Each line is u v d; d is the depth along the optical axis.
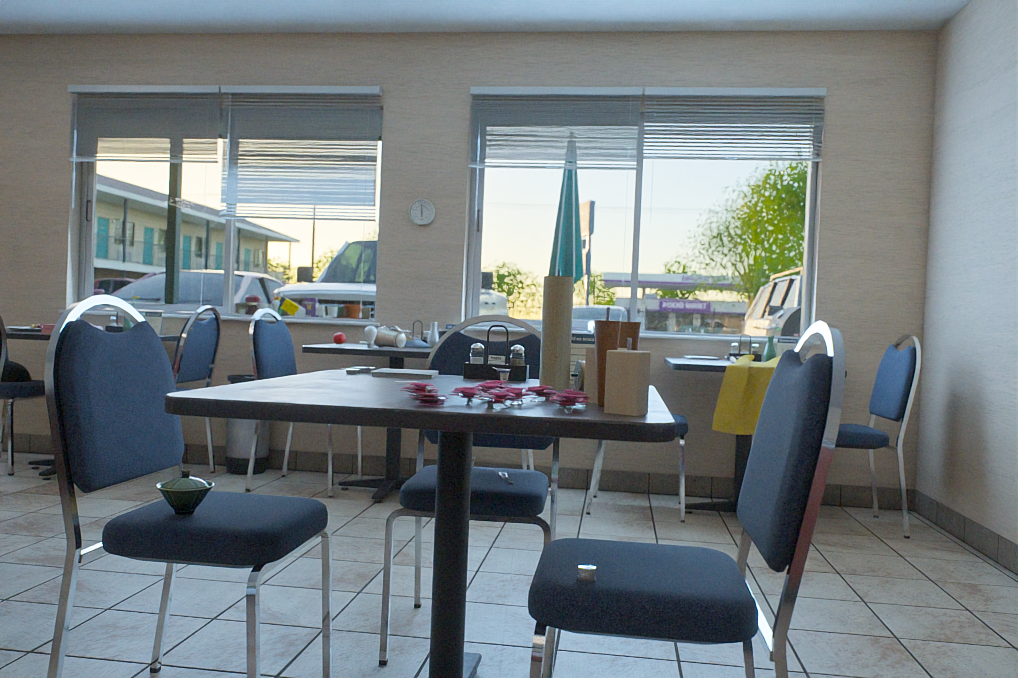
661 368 4.577
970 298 3.827
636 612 1.345
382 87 4.761
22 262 5.061
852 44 4.429
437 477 1.813
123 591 2.666
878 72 4.414
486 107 4.644
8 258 5.073
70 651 2.186
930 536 3.859
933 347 4.250
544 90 4.581
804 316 4.415
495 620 2.541
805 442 1.302
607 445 4.620
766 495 1.430
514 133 4.645
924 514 4.253
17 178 5.059
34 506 3.736
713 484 4.541
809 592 2.944
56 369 1.673
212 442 4.673
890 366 4.015
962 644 2.499
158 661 2.076
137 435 1.857
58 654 1.661
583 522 3.856
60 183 5.023
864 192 4.430
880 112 4.415
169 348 4.946
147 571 2.878
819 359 1.362
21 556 2.990
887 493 4.425
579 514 4.018
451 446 1.790
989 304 3.628
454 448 1.790
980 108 3.807
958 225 4.000
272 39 4.842
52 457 4.953
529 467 4.669
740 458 4.077
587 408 1.514
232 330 4.894
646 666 2.241
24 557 2.980
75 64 5.002
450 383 1.984
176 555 1.651
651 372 4.584
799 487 1.301
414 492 2.173
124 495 4.027
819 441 1.299
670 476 4.570
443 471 1.797
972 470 3.728
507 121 4.639
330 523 3.647
